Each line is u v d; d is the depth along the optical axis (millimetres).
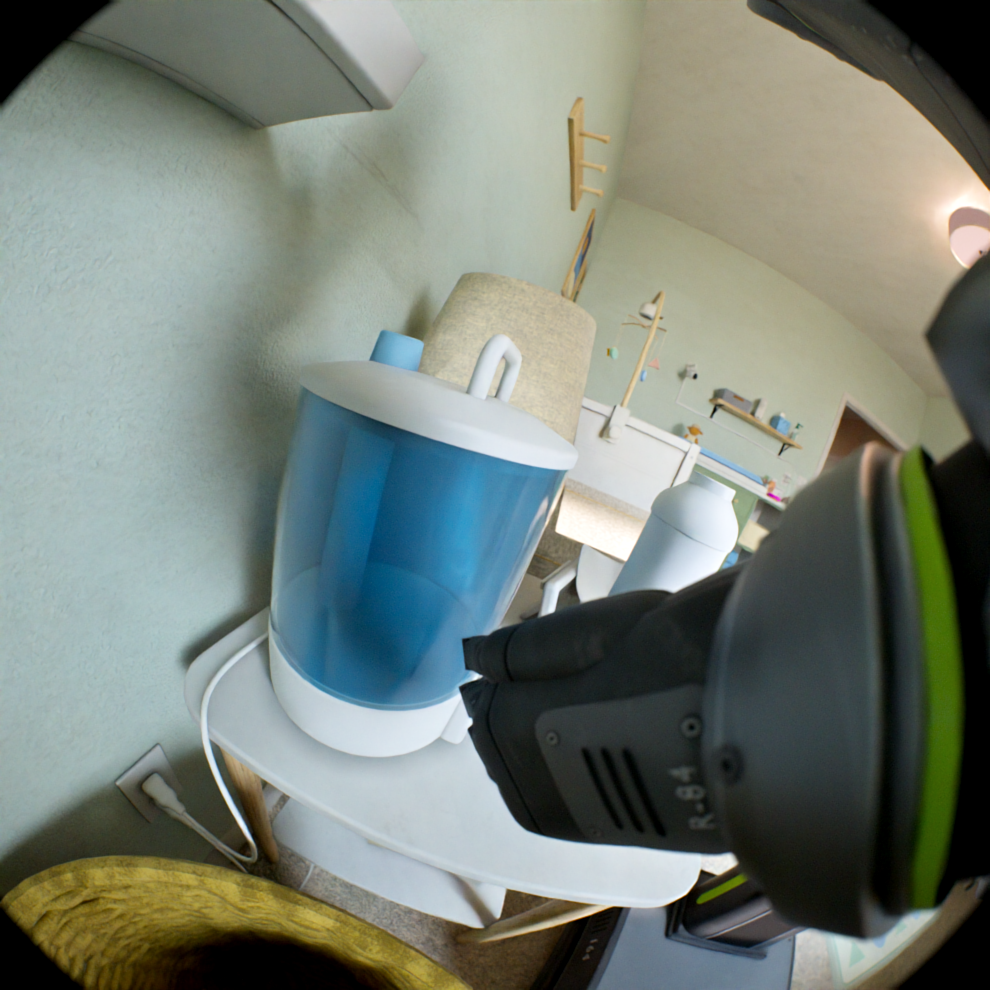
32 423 84
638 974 200
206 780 301
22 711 77
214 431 224
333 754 211
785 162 972
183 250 132
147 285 122
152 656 209
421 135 248
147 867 89
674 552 174
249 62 55
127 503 165
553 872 168
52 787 82
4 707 62
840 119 463
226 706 203
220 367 206
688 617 51
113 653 167
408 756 233
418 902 326
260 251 186
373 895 406
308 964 223
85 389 112
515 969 309
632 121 1271
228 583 296
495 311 318
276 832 351
